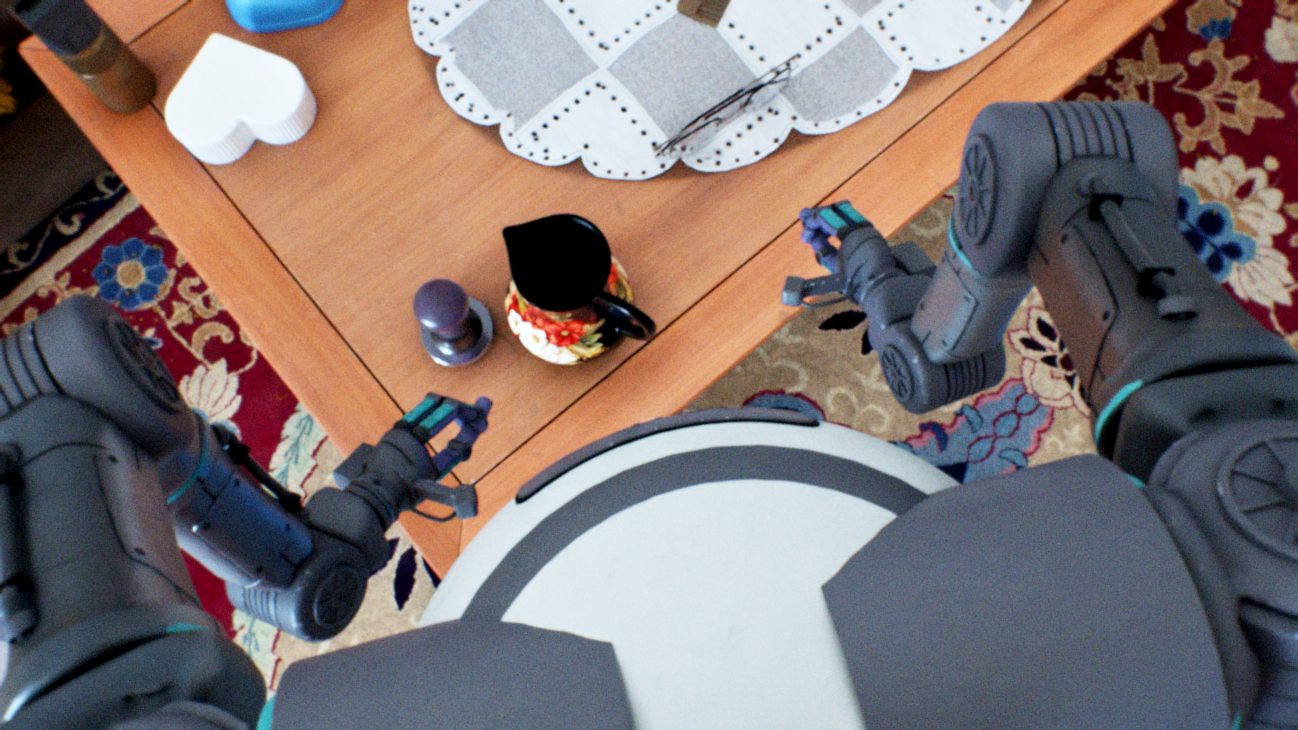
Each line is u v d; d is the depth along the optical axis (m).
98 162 1.535
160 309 1.560
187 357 1.548
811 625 0.384
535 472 1.006
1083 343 0.523
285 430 1.527
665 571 0.396
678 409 1.019
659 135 1.066
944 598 0.383
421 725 0.378
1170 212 0.582
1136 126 0.587
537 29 1.086
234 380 1.541
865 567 0.394
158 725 0.403
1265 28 1.627
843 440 0.445
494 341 1.030
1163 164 0.580
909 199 1.052
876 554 0.398
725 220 1.051
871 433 1.518
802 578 0.392
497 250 1.047
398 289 1.041
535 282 1.022
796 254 1.043
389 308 1.037
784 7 1.090
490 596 0.416
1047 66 1.077
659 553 0.401
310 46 1.089
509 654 0.391
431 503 1.001
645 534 0.407
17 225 1.514
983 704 0.372
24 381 0.540
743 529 0.403
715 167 1.058
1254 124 1.599
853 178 1.057
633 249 1.046
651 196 1.056
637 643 0.386
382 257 1.047
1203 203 1.577
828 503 0.412
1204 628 0.376
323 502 0.784
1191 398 0.442
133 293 1.566
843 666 0.379
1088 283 0.523
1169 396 0.445
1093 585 0.381
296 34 1.092
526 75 1.081
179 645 0.429
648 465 0.429
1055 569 0.384
